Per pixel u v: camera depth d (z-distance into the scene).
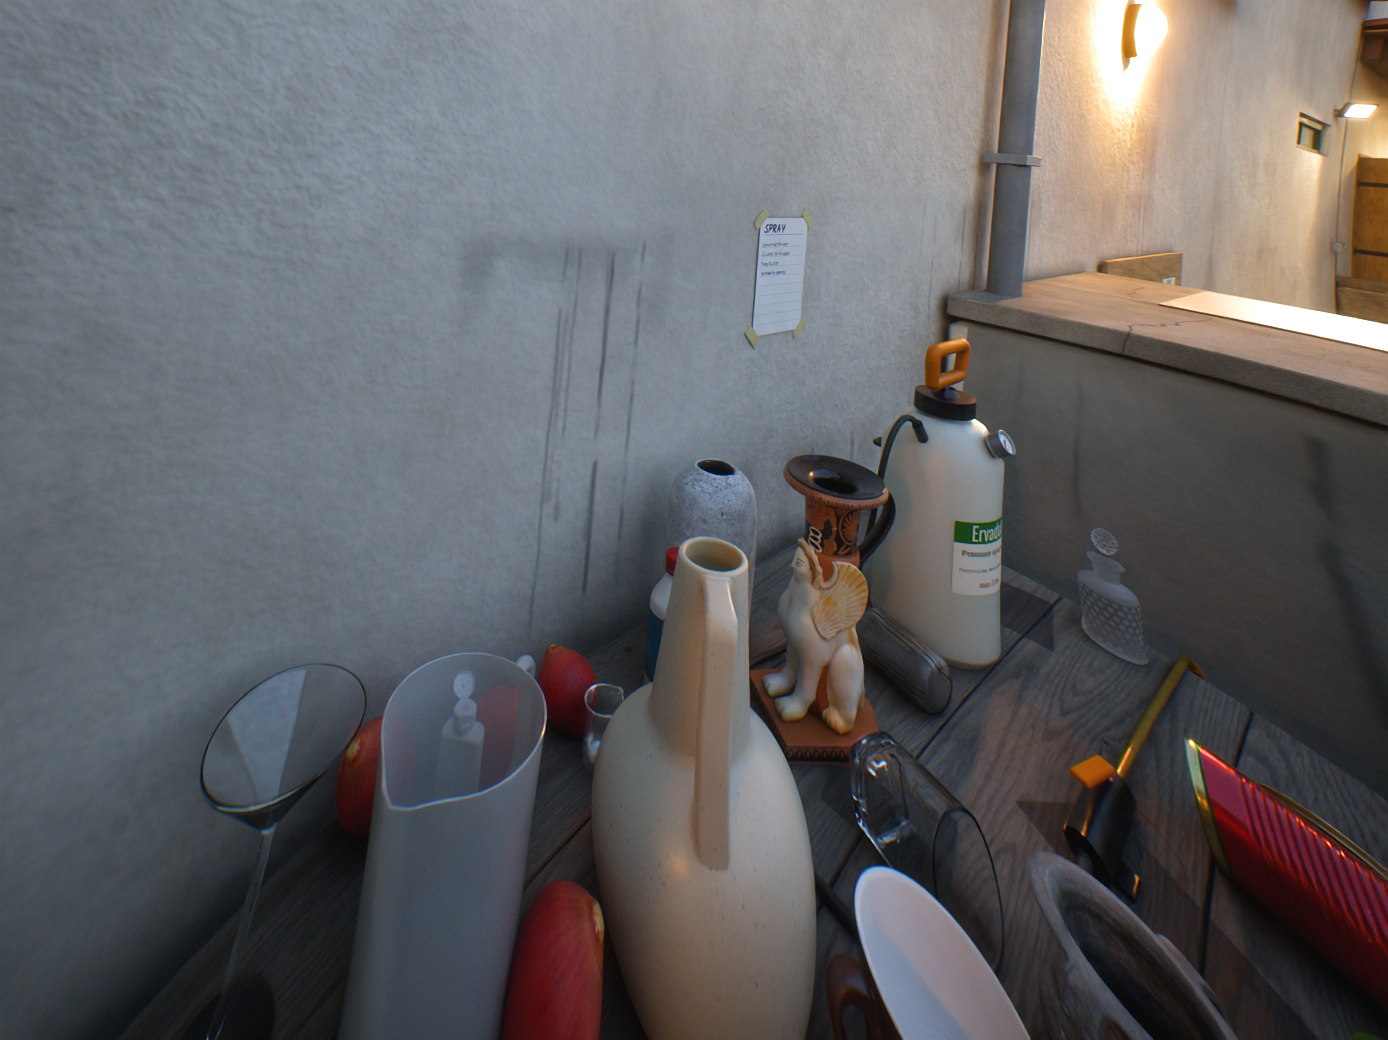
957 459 1.073
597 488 1.048
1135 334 1.501
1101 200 2.625
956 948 0.711
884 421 1.619
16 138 0.599
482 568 0.922
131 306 0.656
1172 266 3.233
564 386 0.997
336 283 0.778
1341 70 6.120
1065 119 2.325
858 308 1.521
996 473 1.077
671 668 0.705
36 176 0.608
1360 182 6.933
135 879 0.712
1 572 0.619
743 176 1.243
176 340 0.681
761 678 0.965
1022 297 1.824
